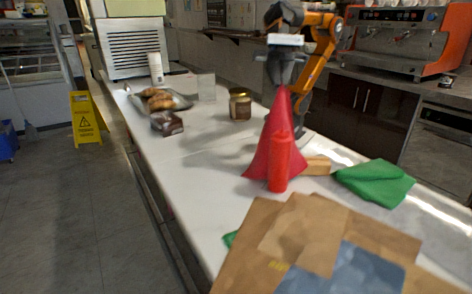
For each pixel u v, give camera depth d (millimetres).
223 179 751
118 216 1917
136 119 1165
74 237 1742
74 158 2674
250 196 682
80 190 2198
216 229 582
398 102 1803
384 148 1986
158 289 1411
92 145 2926
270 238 548
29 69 3447
